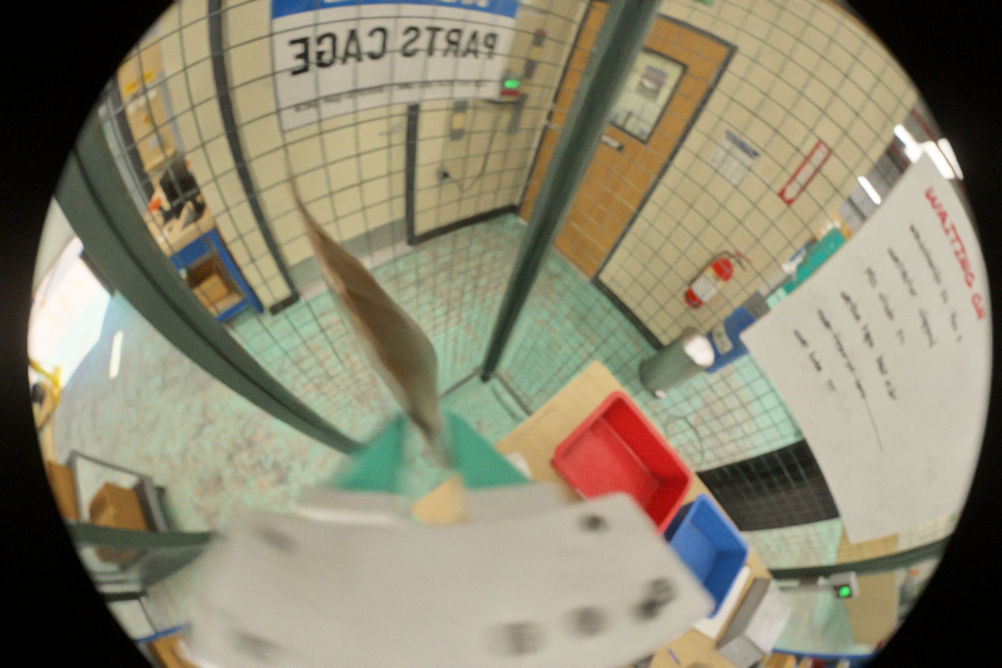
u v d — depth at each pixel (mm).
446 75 295
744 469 903
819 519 435
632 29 294
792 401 441
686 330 1638
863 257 214
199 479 910
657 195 1539
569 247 2368
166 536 400
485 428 1592
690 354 1550
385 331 188
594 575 51
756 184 1010
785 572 531
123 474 553
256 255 1176
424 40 224
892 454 200
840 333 302
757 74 611
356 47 174
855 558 1025
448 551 55
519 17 919
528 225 804
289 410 594
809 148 646
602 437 752
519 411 1688
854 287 249
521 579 50
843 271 260
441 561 52
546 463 689
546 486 88
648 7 235
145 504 514
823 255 2972
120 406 743
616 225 1907
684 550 612
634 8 249
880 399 235
